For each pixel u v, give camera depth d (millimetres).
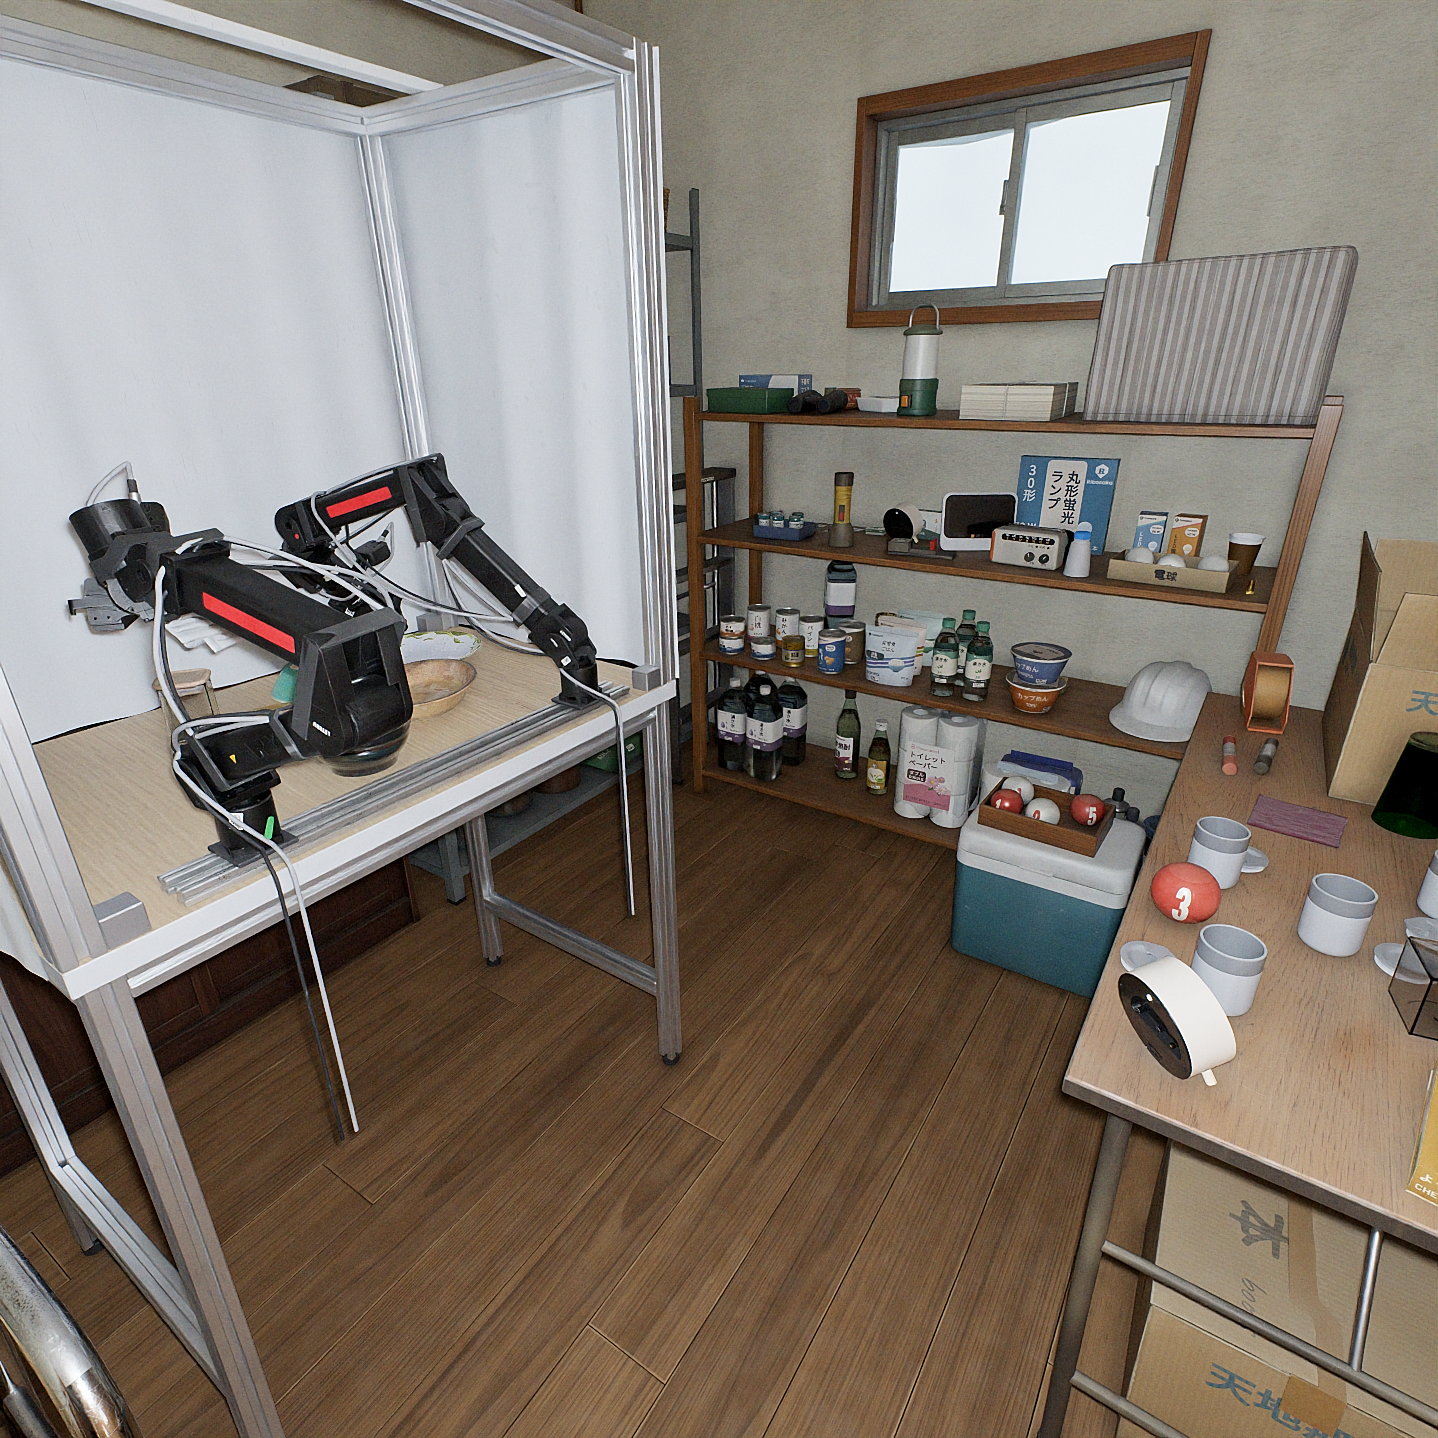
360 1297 1444
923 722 2548
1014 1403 1292
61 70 1169
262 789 972
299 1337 1389
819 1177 1634
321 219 1506
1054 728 2249
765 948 2257
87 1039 1739
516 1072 1879
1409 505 2035
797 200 2581
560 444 1544
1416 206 1867
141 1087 932
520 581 1332
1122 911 1963
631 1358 1352
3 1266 593
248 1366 1124
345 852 1052
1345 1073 897
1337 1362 941
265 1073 1890
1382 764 1382
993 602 2661
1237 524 2235
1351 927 1037
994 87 2200
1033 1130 1729
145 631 1419
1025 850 2026
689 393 2850
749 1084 1840
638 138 1193
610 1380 1323
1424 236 1875
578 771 2883
